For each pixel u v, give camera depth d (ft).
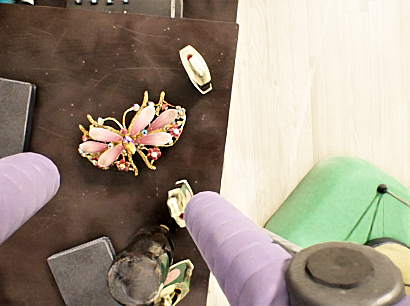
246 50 2.904
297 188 2.911
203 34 0.874
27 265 0.962
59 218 0.943
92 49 0.893
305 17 2.850
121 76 0.896
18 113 0.891
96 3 1.262
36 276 0.964
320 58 2.876
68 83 0.905
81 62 0.898
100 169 0.923
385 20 2.817
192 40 0.877
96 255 0.917
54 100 0.912
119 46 0.888
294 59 2.889
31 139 0.926
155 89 0.894
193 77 0.741
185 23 0.873
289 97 2.922
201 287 0.940
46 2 1.340
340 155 2.729
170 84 0.891
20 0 1.284
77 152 0.922
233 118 2.966
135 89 0.897
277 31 2.874
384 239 2.347
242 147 2.986
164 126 0.846
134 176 0.920
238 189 3.024
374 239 2.387
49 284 0.964
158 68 0.888
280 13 2.859
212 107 0.890
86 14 0.885
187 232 0.927
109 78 0.898
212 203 0.229
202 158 0.905
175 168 0.911
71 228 0.944
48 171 0.208
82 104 0.908
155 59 0.886
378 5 2.808
